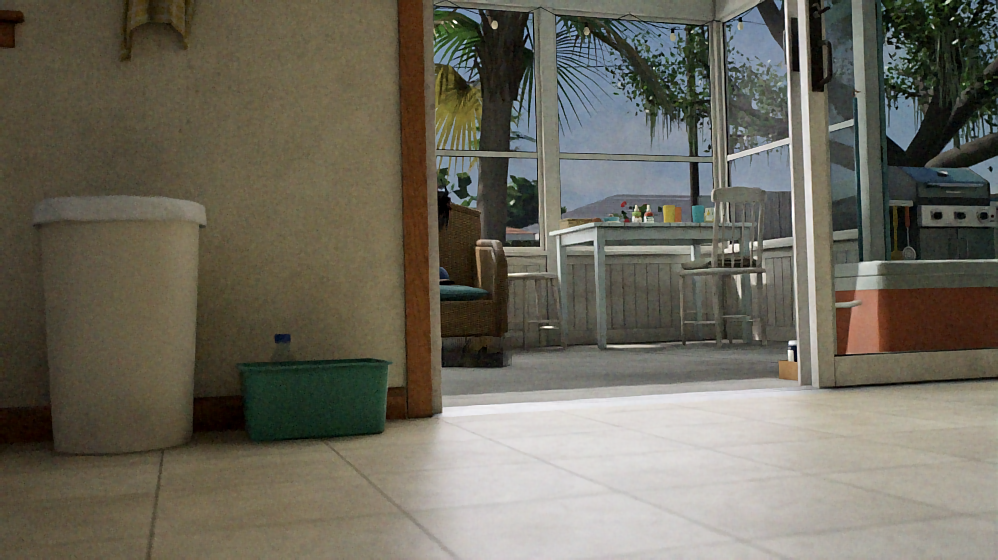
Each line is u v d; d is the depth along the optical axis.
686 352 5.048
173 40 2.207
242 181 2.242
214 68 2.233
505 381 3.403
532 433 1.991
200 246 2.208
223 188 2.228
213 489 1.448
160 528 1.192
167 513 1.281
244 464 1.681
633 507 1.242
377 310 2.328
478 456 1.702
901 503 1.224
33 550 1.095
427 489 1.403
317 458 1.728
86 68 2.148
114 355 1.842
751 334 6.024
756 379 3.204
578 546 1.049
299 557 1.033
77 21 2.146
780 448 1.703
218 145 2.229
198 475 1.578
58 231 1.850
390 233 2.345
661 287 6.666
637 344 6.197
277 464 1.671
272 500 1.351
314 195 2.292
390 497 1.351
